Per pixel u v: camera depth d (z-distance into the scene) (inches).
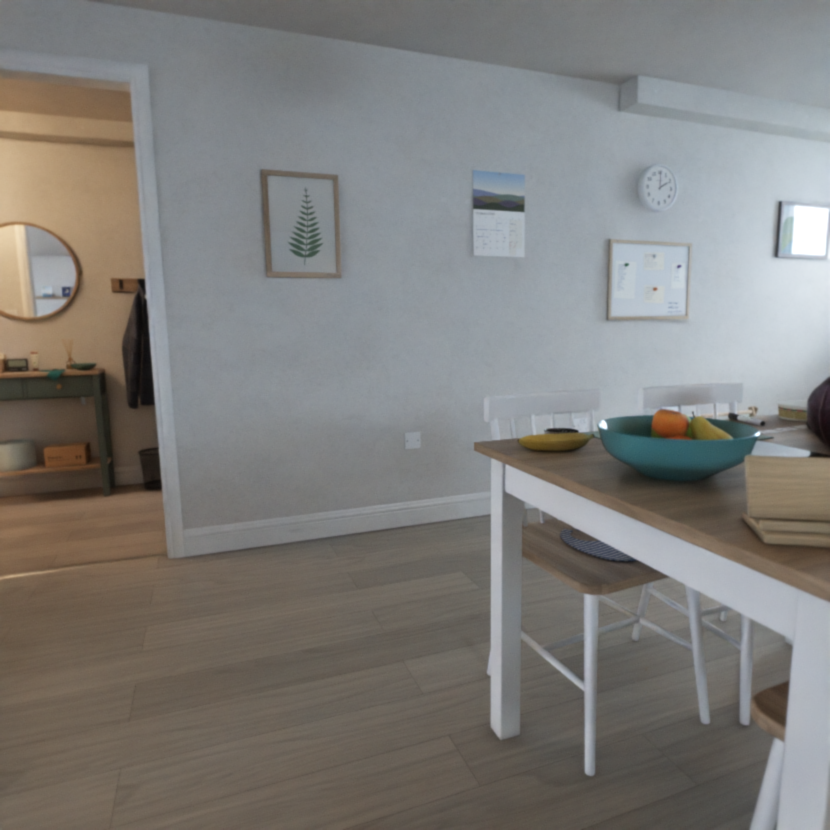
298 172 102.79
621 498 35.63
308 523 112.02
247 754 55.26
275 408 107.55
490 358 121.89
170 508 102.84
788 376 153.78
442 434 120.23
